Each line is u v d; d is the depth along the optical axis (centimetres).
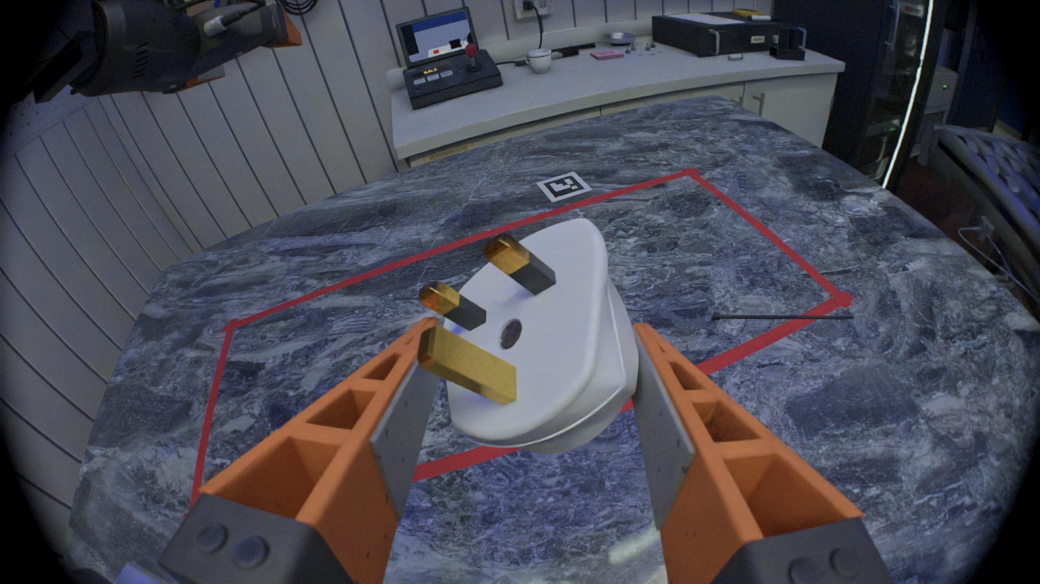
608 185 52.8
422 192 59.7
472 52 85.0
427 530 24.8
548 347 8.0
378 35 98.7
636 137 62.6
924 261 33.2
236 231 121.1
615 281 39.6
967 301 27.8
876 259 35.1
